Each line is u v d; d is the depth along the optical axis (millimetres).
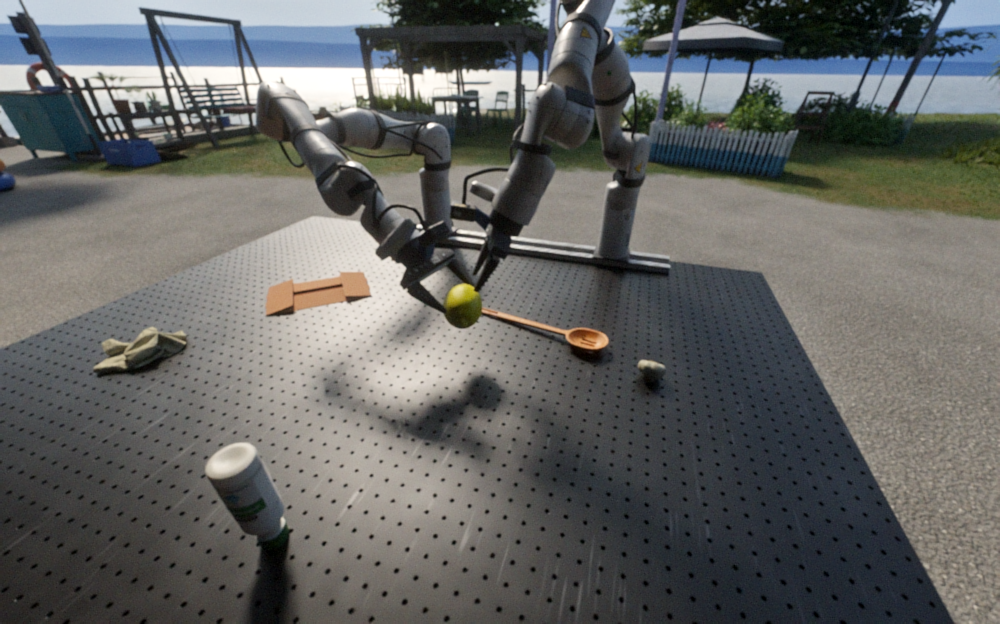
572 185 4849
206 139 7441
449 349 810
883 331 2155
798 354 807
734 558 466
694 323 903
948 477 1375
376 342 828
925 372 1861
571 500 527
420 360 778
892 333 2139
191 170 5347
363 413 657
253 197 4262
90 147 5899
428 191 1218
